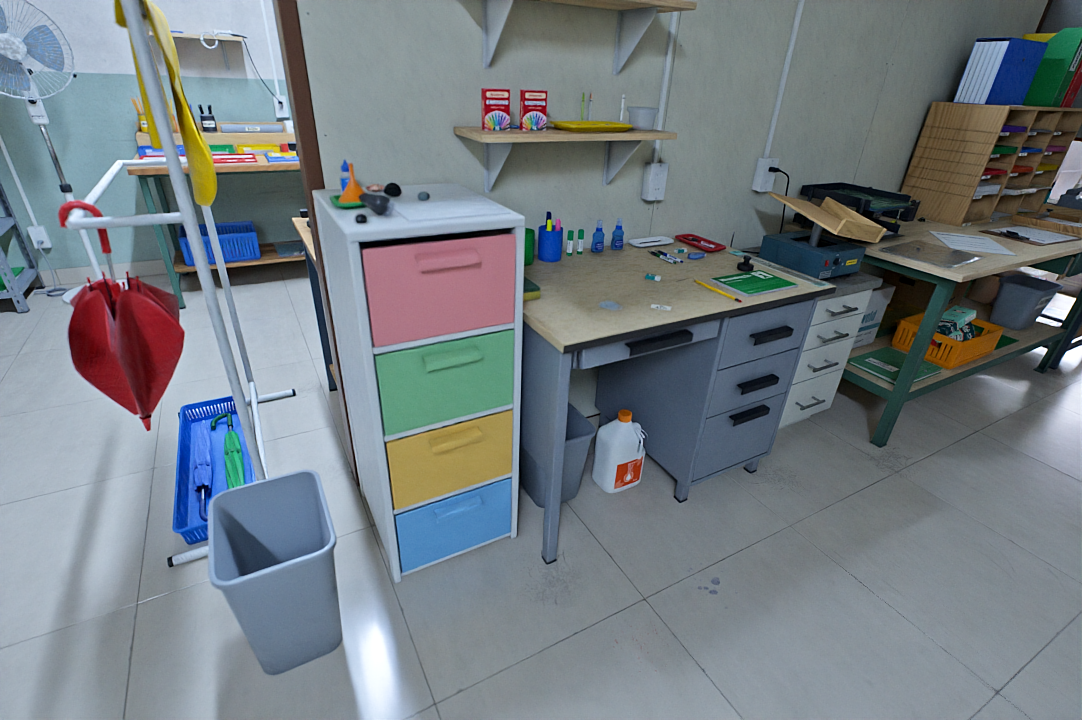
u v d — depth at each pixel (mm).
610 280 1535
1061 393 2585
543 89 1509
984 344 2290
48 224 3081
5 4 2639
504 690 1230
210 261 3161
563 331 1217
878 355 2284
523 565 1544
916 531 1732
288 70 1205
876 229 1788
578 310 1330
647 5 1375
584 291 1448
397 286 1087
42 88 2828
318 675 1242
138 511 1662
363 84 1288
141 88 1168
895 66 2181
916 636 1398
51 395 2196
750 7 1722
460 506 1432
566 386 1267
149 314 1246
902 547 1668
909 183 2490
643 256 1756
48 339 2618
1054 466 2070
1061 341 2678
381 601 1420
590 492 1826
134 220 1101
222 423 2074
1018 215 2422
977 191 2304
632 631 1375
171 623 1339
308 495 1355
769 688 1261
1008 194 2442
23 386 2246
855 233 1750
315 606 1184
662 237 1925
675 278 1576
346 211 1133
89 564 1482
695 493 1845
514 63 1439
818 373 2026
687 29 1647
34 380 2290
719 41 1722
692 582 1518
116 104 2997
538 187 1637
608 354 1283
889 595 1508
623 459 1762
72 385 2269
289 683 1223
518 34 1411
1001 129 2164
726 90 1821
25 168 2932
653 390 1779
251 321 2897
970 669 1324
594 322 1269
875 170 2423
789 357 1685
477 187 1542
